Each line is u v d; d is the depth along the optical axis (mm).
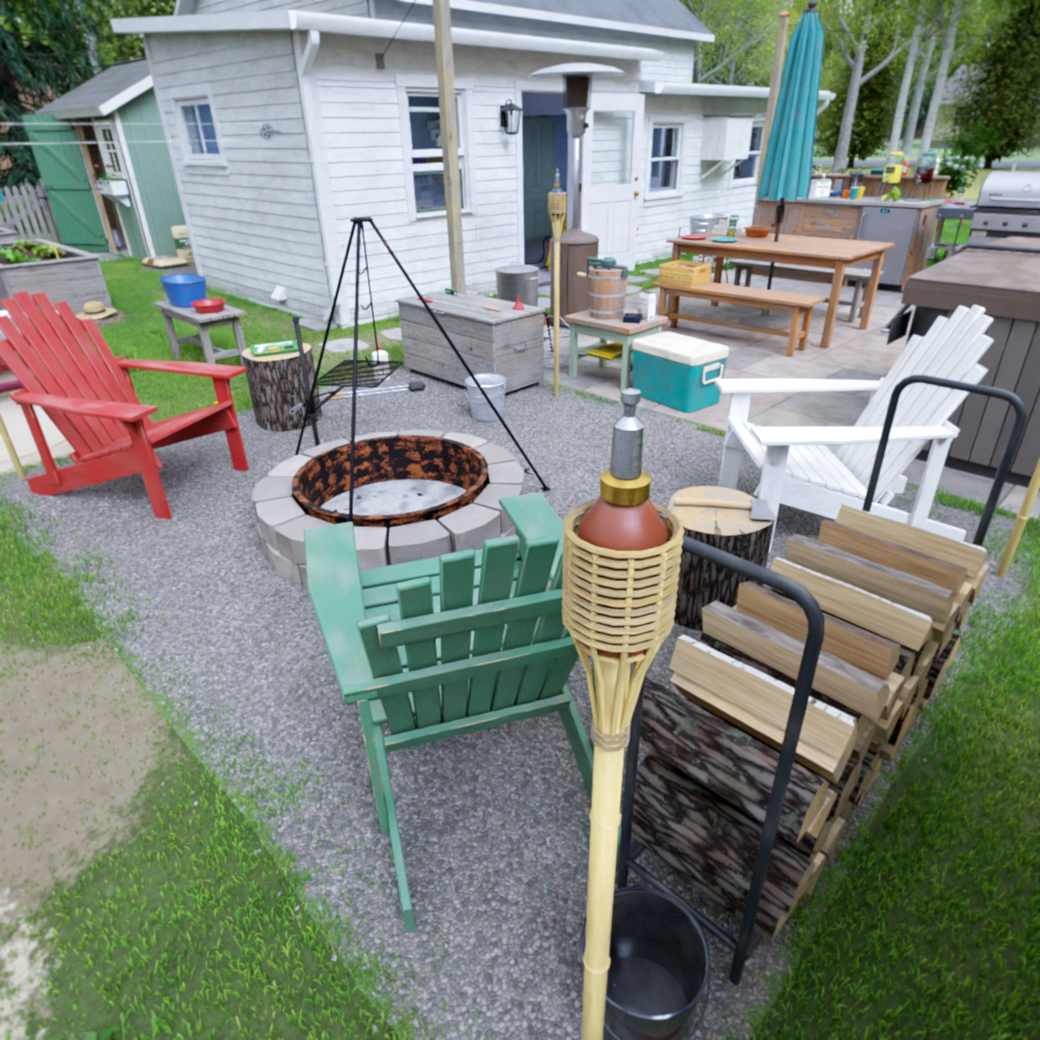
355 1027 1445
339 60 5893
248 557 3087
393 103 6369
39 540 3251
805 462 3083
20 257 7427
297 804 1940
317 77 5809
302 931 1617
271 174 6649
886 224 7615
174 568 3020
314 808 1928
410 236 6948
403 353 5411
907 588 1695
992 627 2531
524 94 9747
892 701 1512
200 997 1493
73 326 3614
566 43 7117
